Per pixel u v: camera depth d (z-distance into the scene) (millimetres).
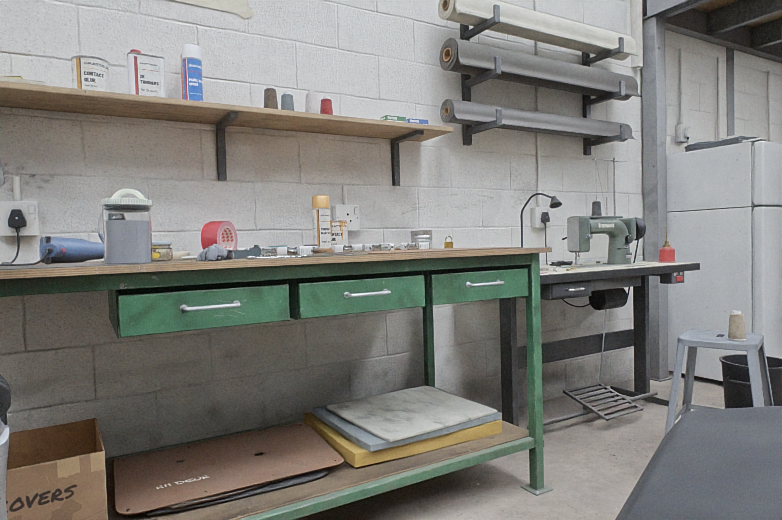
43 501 1369
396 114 2547
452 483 2069
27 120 1814
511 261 1900
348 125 2205
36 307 1835
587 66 3166
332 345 2399
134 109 1855
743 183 3099
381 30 2497
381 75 2502
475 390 2821
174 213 2053
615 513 1809
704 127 3845
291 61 2279
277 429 2008
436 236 2677
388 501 1940
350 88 2422
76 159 1888
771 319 3086
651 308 3455
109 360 1951
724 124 3976
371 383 2502
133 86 1837
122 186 1962
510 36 2900
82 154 1897
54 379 1865
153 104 1798
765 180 3024
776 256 3102
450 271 2319
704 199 3296
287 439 1914
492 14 2584
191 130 2081
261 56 2214
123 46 1955
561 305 3135
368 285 1611
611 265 2805
